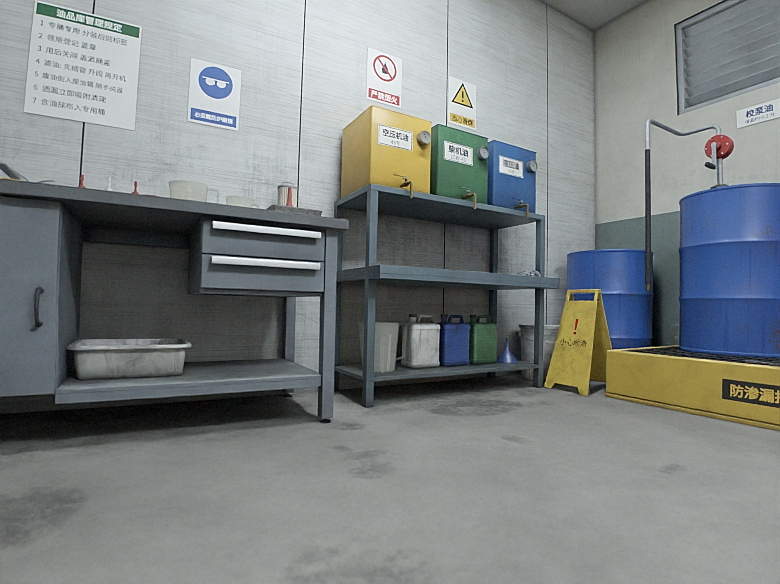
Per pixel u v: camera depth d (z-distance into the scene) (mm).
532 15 3235
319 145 2363
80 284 1727
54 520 877
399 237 2619
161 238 1899
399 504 1027
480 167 2430
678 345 2710
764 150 2551
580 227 3490
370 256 2015
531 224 3198
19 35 1686
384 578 738
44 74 1732
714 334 2205
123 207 1377
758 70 2643
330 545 839
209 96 2071
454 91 2836
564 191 3393
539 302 2593
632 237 3303
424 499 1057
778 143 2487
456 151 2344
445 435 1595
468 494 1089
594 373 2629
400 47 2630
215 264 1513
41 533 823
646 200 2236
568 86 3437
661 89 3116
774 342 2065
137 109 1916
